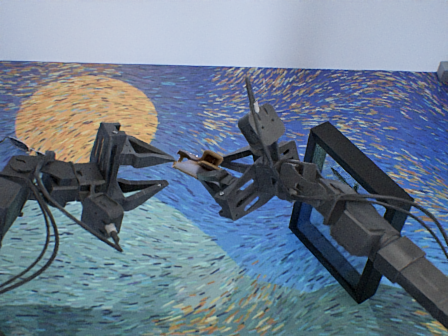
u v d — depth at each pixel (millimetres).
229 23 1590
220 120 1550
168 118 1543
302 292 1254
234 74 1663
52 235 1305
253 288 1253
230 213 902
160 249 1299
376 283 1223
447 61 1692
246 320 1208
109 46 1625
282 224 1358
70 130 1498
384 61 1689
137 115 1544
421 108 1622
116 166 920
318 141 1151
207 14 1570
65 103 1555
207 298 1233
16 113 1523
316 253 1299
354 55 1672
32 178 846
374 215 828
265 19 1586
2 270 1245
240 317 1211
